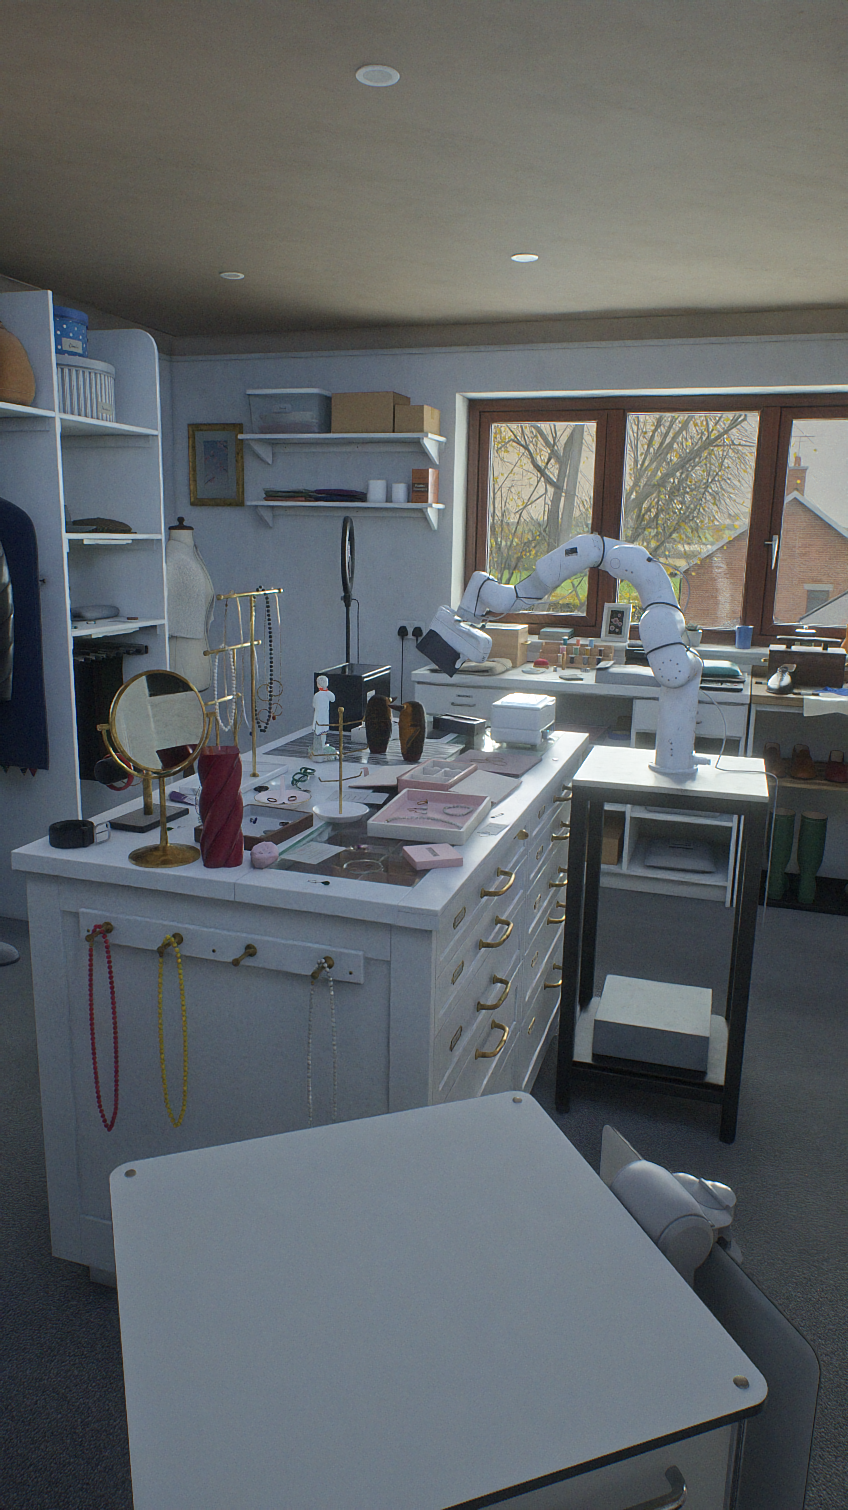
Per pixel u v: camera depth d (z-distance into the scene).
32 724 3.429
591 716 4.660
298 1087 1.708
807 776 4.008
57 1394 1.740
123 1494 1.563
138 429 3.792
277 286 3.812
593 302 3.960
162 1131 1.820
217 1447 0.677
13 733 3.453
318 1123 1.711
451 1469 0.665
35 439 3.381
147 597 4.079
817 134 2.277
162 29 1.862
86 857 1.741
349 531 4.537
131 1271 0.835
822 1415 1.732
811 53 1.900
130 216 2.990
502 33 1.850
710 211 2.829
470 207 2.840
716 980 3.430
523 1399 0.720
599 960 3.571
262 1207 0.917
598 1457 0.676
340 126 2.291
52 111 2.243
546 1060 2.883
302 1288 0.821
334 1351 0.758
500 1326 0.786
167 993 1.753
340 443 4.772
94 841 1.828
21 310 3.299
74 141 2.415
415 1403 0.715
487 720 4.260
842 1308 1.975
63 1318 1.907
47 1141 1.900
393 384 4.659
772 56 1.915
